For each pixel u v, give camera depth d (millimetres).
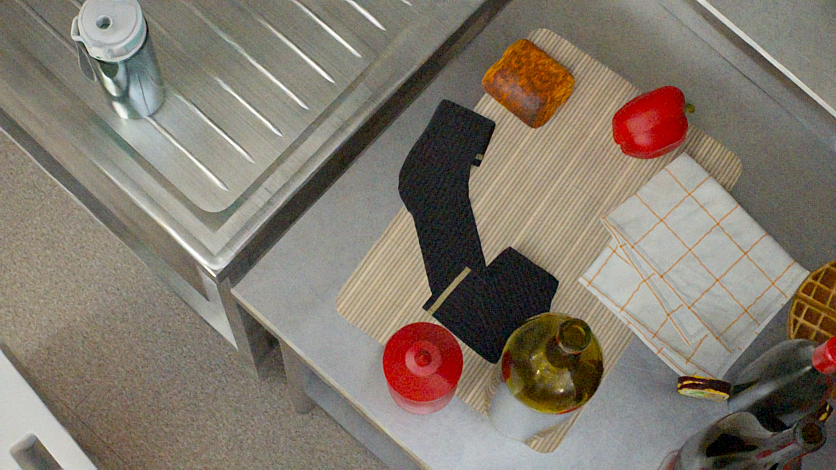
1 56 1779
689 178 1767
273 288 1719
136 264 2639
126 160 1752
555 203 1758
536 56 1764
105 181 1787
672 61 1816
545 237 1746
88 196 2461
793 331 1721
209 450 2559
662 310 1729
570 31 1820
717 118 1799
